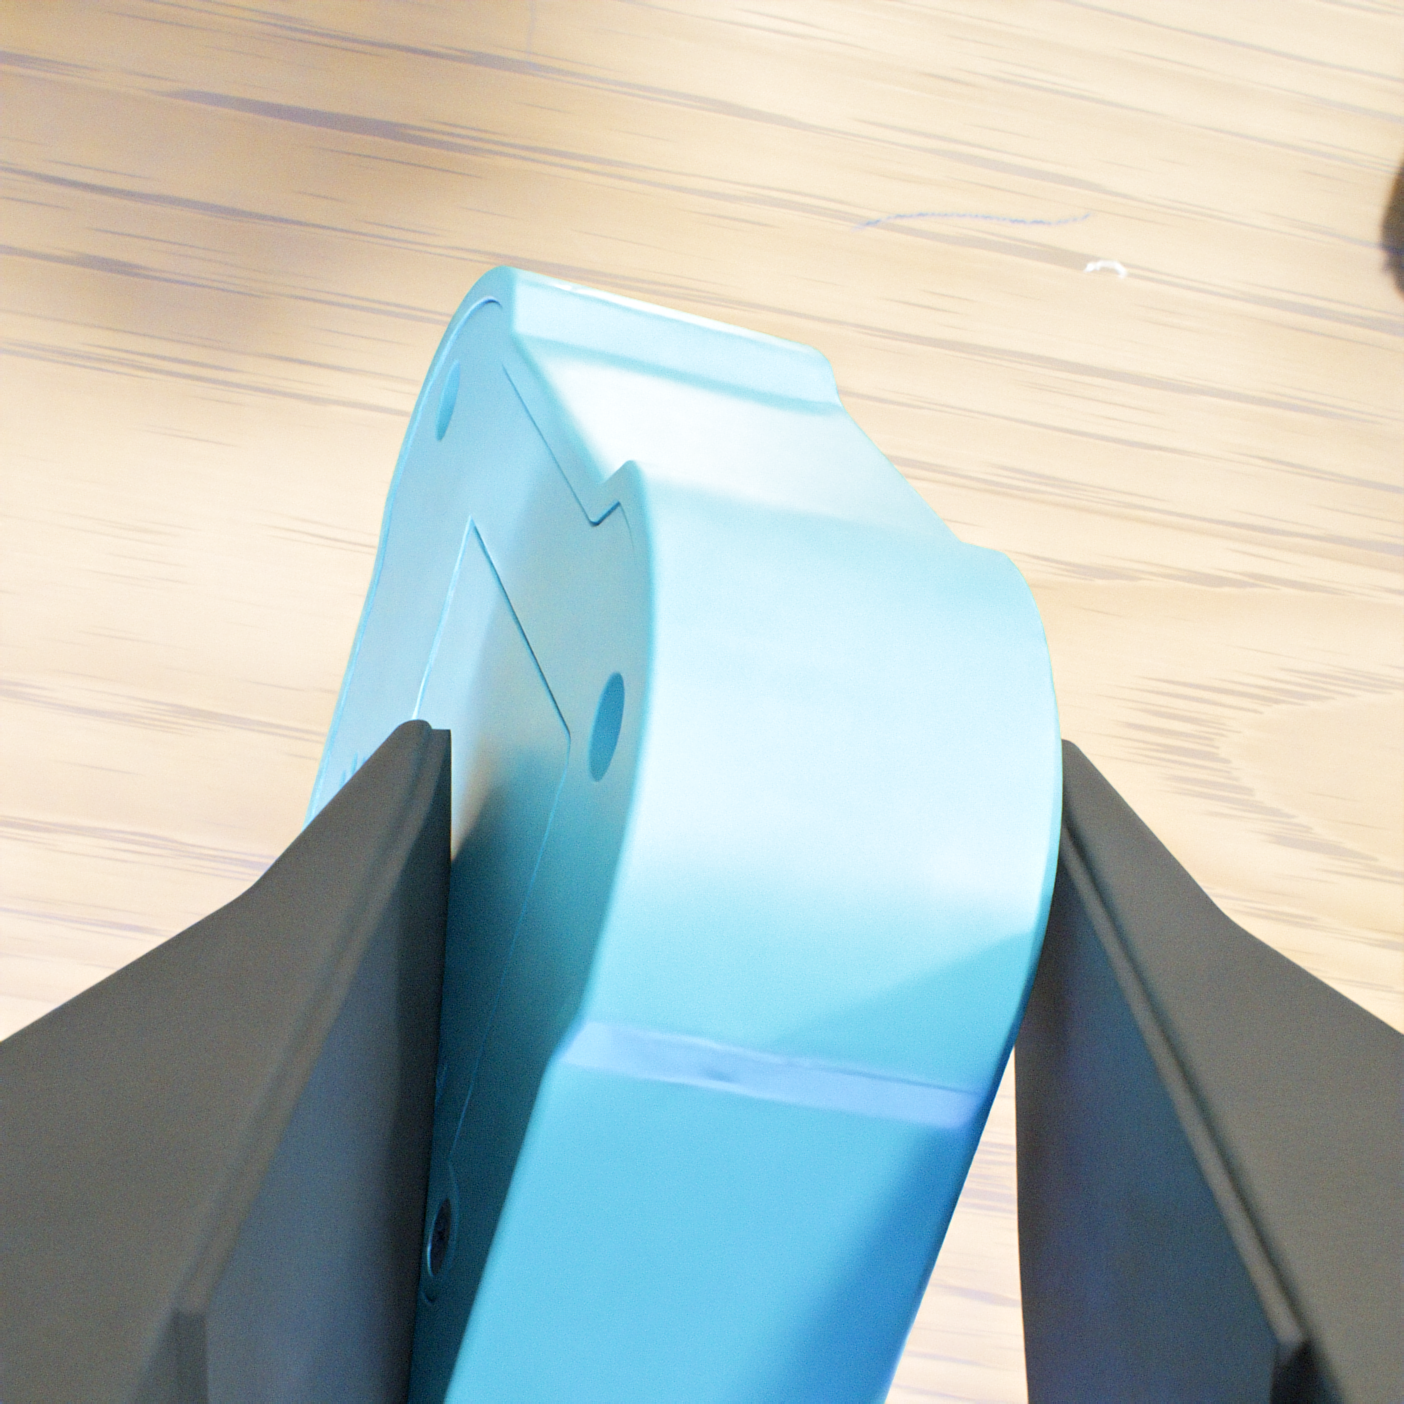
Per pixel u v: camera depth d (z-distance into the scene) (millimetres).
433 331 314
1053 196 309
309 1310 139
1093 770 177
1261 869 362
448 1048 177
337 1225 146
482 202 306
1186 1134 134
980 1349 407
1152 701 347
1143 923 155
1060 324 318
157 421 318
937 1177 163
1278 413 326
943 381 321
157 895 354
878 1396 167
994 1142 385
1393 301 318
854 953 156
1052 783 160
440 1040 179
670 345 202
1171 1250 136
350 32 294
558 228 308
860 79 300
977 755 159
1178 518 333
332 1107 143
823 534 165
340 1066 145
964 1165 163
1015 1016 159
